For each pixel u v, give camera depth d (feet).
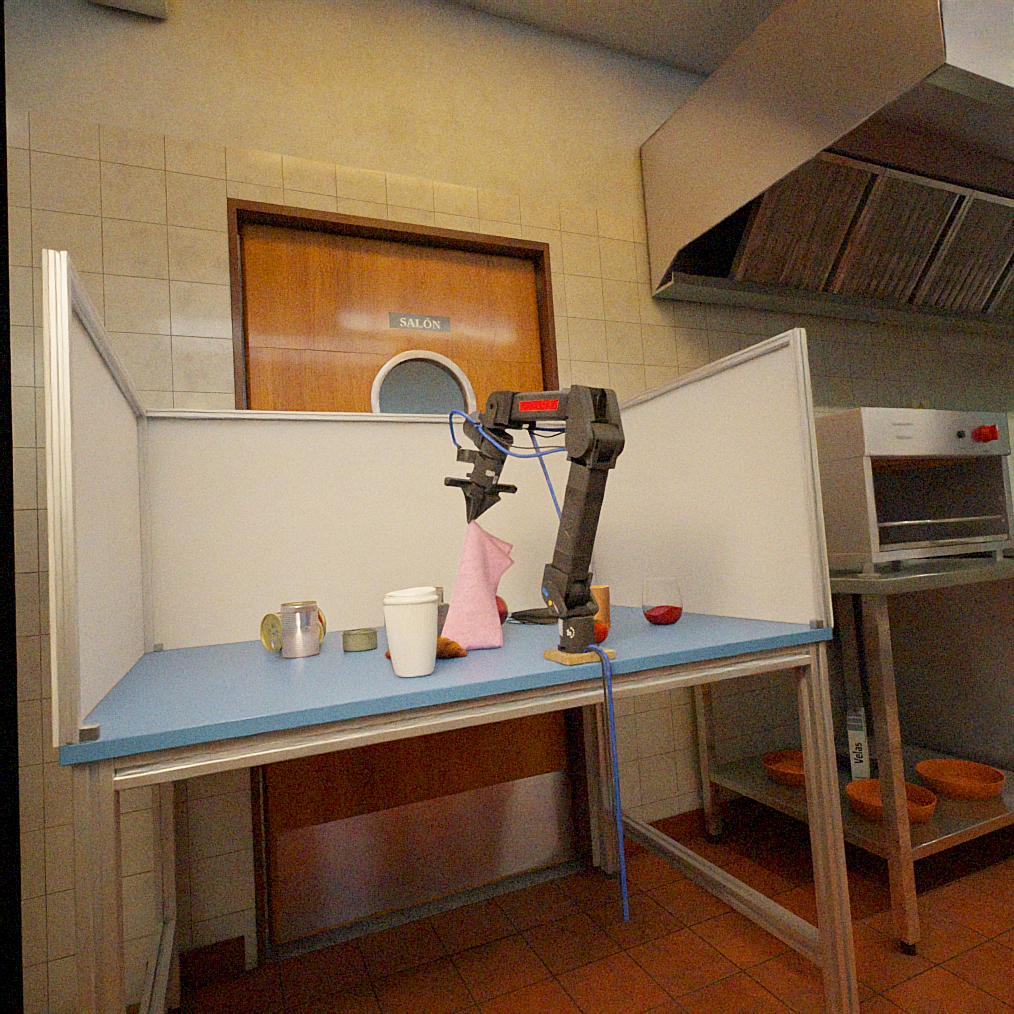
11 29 5.290
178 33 5.798
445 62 6.829
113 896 2.541
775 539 4.564
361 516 5.937
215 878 5.372
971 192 8.177
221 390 5.698
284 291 6.157
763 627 4.343
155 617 5.211
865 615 5.272
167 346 5.556
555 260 7.167
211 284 5.736
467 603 4.194
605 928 5.668
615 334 7.404
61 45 5.424
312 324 6.236
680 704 7.343
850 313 8.691
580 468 3.465
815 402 8.583
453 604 4.233
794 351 4.287
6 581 4.978
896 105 7.202
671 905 5.955
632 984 4.934
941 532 6.817
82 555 3.024
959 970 4.854
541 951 5.406
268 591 5.566
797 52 5.605
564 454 6.844
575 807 6.903
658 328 7.654
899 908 5.092
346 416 5.906
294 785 5.838
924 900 5.774
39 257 5.237
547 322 7.092
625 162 7.661
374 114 6.469
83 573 3.030
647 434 5.887
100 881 2.554
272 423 5.692
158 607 5.225
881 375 9.143
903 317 9.011
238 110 5.950
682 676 3.744
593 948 5.401
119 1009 2.521
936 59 4.537
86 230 5.385
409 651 3.369
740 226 8.205
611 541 6.497
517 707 3.289
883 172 7.545
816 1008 4.566
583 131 7.458
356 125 6.386
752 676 7.787
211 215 5.783
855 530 5.585
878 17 4.917
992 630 6.758
